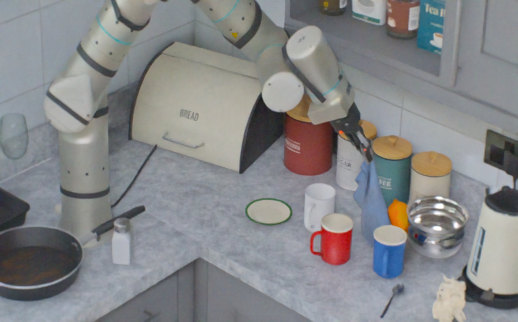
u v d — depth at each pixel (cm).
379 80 354.8
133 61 381.8
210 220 340.3
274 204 346.2
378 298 312.9
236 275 325.2
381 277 320.5
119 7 294.8
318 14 331.1
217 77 369.9
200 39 398.7
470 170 342.7
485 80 290.6
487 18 286.1
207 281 337.2
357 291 315.1
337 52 320.6
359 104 362.3
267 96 306.6
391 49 314.4
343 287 316.3
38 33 349.7
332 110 308.5
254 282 321.3
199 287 339.7
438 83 302.7
